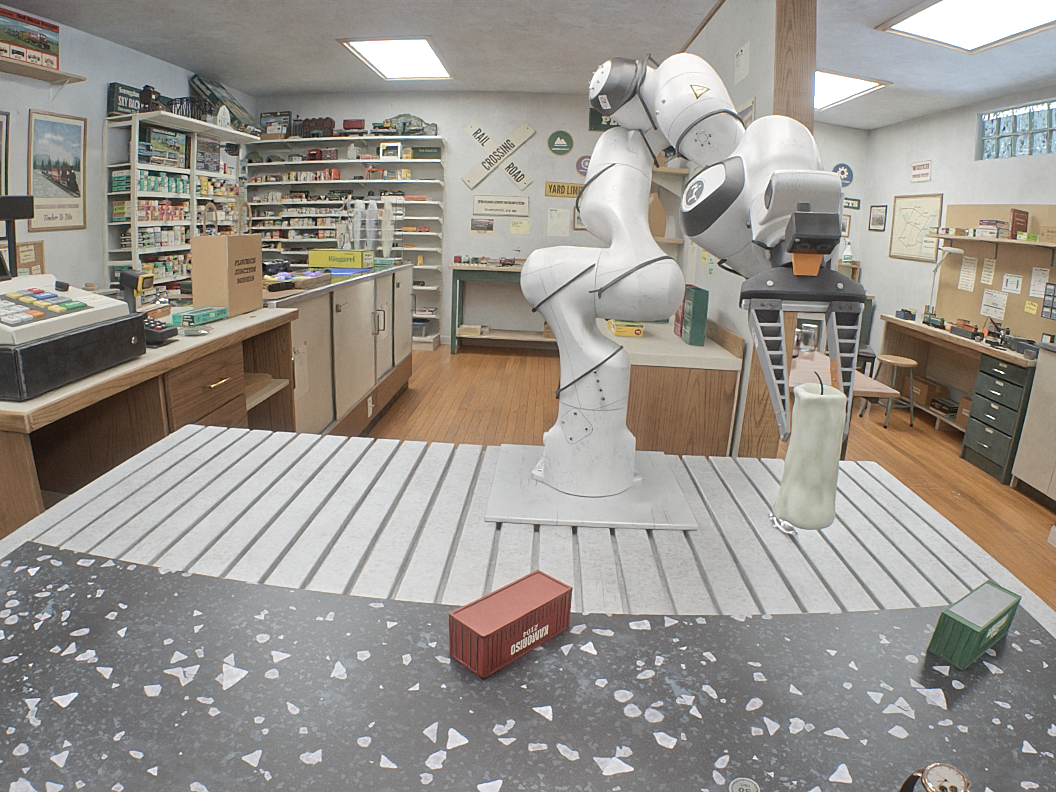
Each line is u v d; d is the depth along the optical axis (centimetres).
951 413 406.1
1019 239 330.5
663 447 174.8
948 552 81.1
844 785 41.8
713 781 43.6
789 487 47.5
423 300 628.5
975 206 399.2
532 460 111.7
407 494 96.9
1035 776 38.3
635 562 79.7
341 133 561.8
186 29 337.2
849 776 42.7
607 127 578.5
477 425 384.7
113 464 137.6
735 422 175.6
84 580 62.8
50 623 53.8
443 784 42.9
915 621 64.3
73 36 295.2
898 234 521.9
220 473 99.4
